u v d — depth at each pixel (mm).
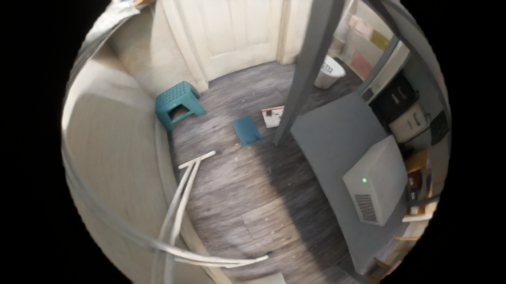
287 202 629
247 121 843
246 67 1073
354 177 374
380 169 297
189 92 701
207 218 586
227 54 859
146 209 317
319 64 215
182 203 319
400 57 400
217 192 658
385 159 310
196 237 500
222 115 876
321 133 553
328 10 95
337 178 459
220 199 641
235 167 723
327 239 492
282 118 477
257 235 546
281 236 537
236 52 878
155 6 209
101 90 197
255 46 894
